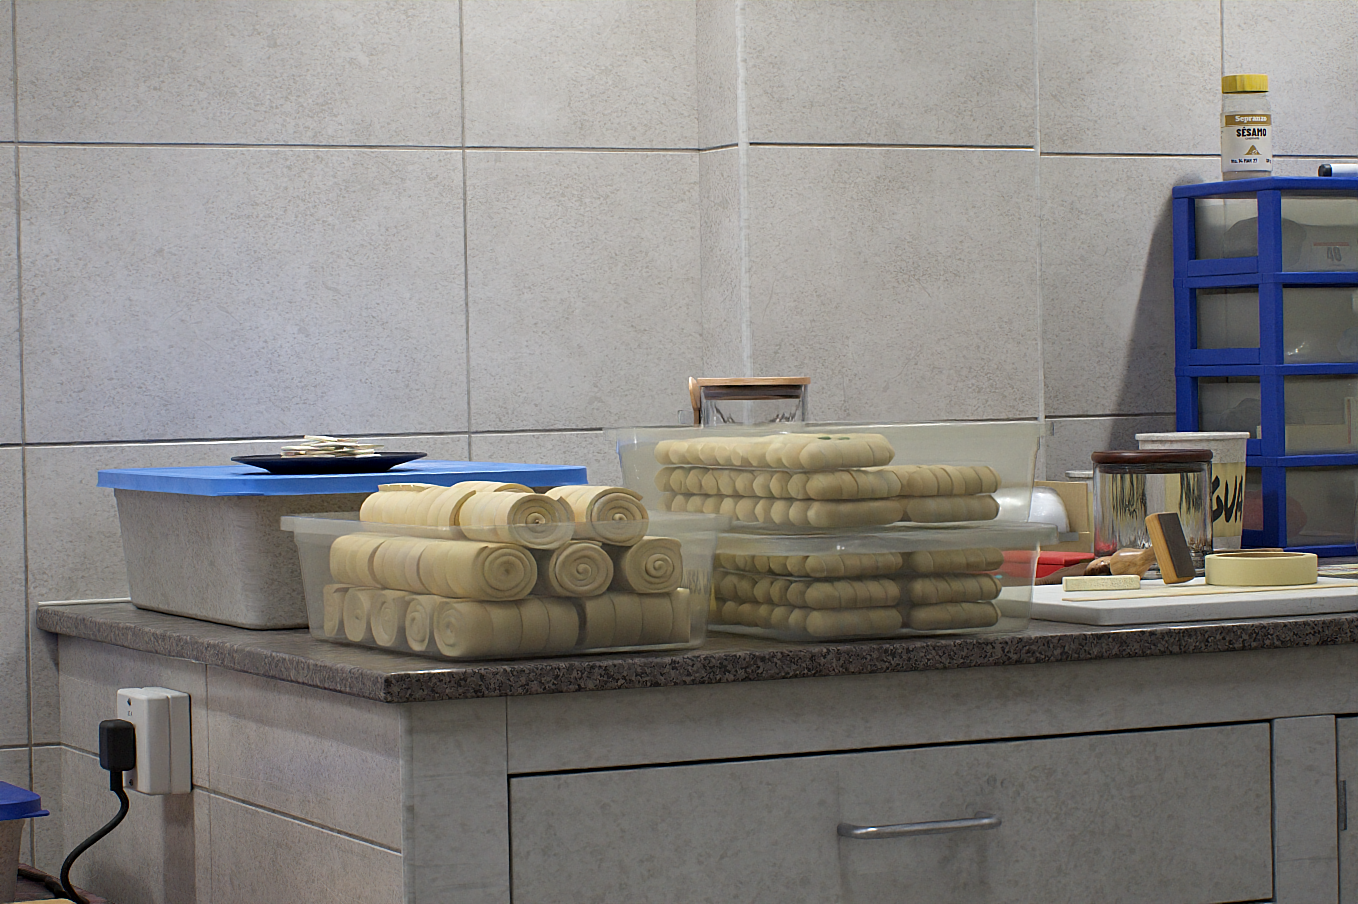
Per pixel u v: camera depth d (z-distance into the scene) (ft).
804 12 11.636
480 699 8.302
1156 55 12.619
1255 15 12.801
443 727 8.262
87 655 10.596
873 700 8.757
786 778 8.661
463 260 11.475
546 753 8.376
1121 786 9.080
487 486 9.214
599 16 11.676
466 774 8.288
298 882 8.916
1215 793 9.206
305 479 9.528
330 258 11.277
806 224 11.646
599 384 11.688
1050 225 12.435
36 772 10.878
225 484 9.530
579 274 11.653
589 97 11.663
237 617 9.693
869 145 11.751
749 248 11.555
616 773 8.463
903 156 11.802
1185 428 12.541
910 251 11.817
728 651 8.565
